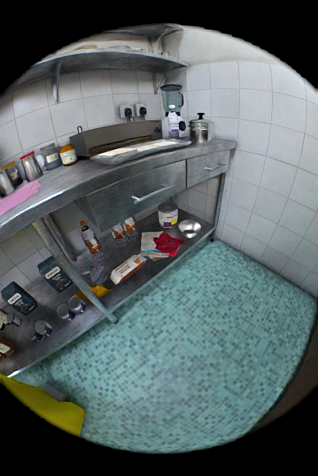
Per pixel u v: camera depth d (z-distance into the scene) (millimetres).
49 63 245
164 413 456
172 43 521
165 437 331
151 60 540
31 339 525
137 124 600
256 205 918
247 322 788
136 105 785
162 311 915
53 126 576
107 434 322
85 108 632
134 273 915
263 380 501
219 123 790
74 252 1054
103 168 417
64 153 537
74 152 568
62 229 912
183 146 567
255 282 990
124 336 802
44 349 546
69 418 289
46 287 850
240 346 688
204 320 844
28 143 528
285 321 729
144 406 491
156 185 539
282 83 353
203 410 448
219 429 331
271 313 795
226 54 419
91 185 371
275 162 677
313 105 306
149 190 528
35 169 485
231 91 596
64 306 674
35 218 301
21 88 299
